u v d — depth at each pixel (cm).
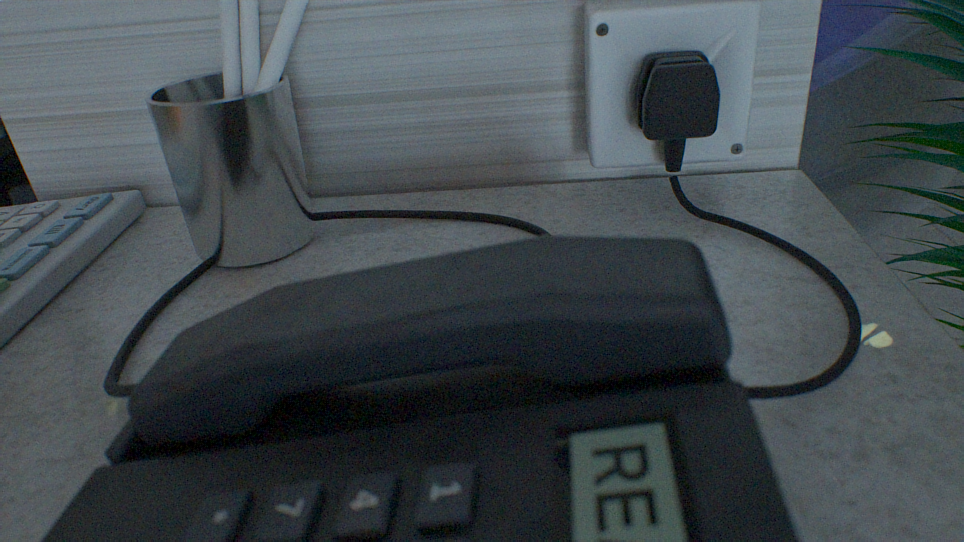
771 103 39.5
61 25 39.3
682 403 17.2
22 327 32.7
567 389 19.8
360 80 40.0
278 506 17.2
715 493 14.7
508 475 16.6
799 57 38.2
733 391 17.1
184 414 21.0
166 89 35.2
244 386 20.2
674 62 32.6
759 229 33.6
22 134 42.8
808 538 19.3
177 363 21.3
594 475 15.8
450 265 20.9
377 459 18.3
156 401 20.9
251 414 20.8
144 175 43.8
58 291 34.8
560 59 38.9
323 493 17.7
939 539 18.9
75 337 31.5
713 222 35.8
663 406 17.3
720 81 34.8
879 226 104.4
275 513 17.1
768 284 30.4
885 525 19.4
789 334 27.2
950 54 86.6
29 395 28.0
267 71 33.5
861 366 25.2
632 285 18.5
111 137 42.6
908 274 166.3
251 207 34.2
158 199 44.6
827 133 92.6
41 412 27.0
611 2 35.5
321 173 43.1
